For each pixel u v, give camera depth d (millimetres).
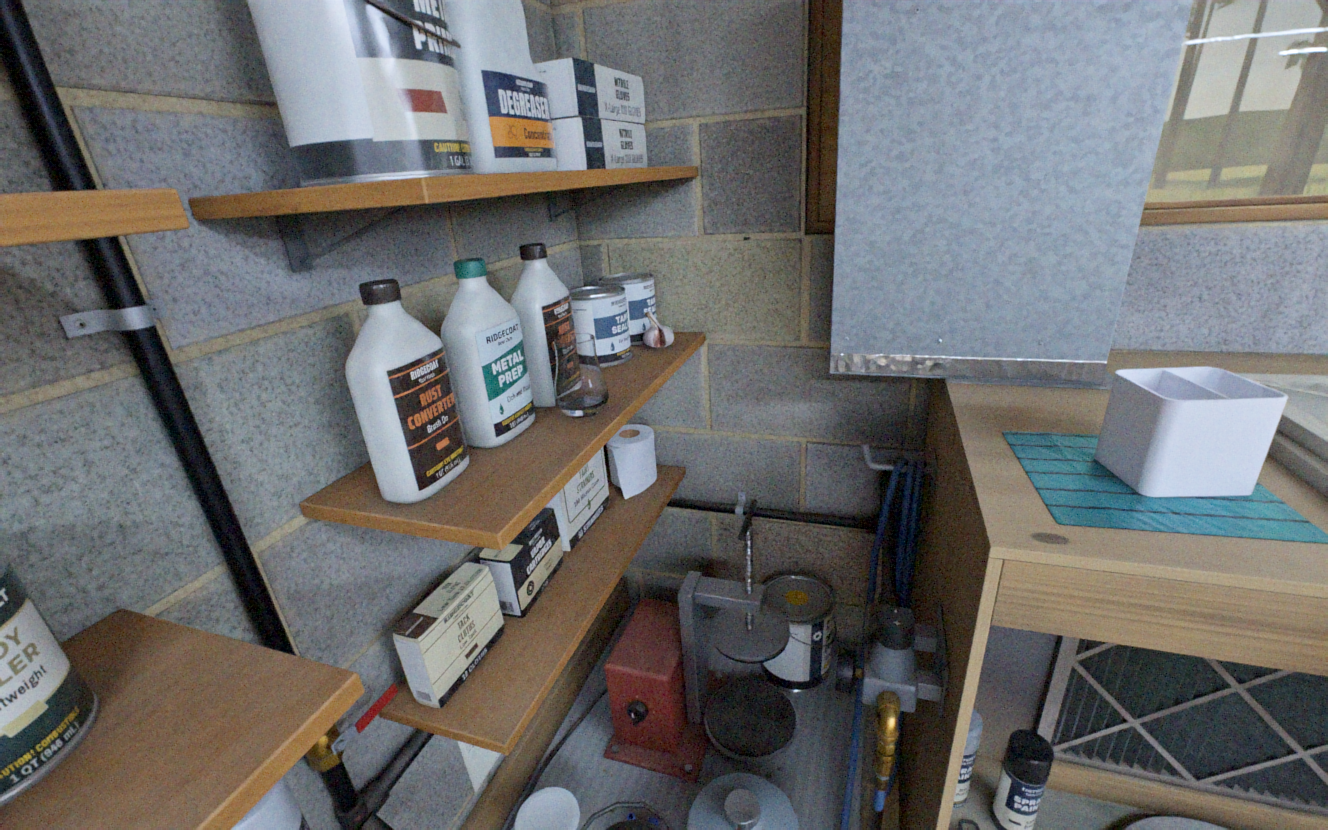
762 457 1250
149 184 475
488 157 650
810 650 1194
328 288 642
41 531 425
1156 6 653
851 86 777
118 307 440
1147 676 936
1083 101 706
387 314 560
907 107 766
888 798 1404
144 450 484
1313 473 554
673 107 1028
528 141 702
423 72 491
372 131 480
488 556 853
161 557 501
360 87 467
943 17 717
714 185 1060
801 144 991
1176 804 989
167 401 472
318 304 631
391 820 785
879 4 732
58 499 433
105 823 305
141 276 477
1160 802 997
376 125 479
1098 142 717
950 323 855
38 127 391
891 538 953
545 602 915
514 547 869
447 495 616
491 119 640
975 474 620
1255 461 531
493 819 983
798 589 1261
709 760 1106
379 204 440
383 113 478
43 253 417
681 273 1146
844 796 957
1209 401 512
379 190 435
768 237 1071
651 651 1085
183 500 515
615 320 978
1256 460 531
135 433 477
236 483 559
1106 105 701
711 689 1247
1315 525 500
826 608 1201
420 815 839
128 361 471
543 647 826
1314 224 823
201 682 393
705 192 1070
